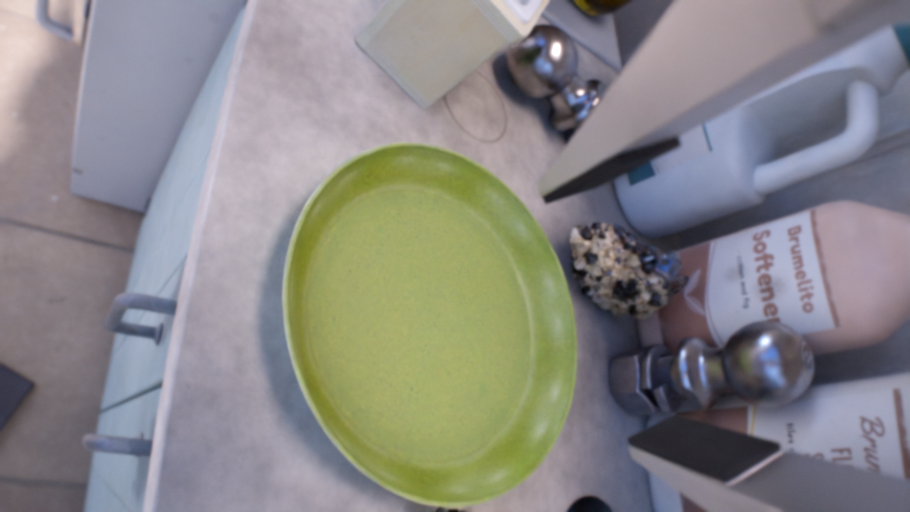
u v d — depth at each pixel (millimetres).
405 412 273
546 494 327
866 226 321
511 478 280
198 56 590
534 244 356
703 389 346
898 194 389
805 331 337
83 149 778
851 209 334
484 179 338
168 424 207
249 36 284
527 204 399
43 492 779
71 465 818
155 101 669
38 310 852
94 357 890
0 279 825
